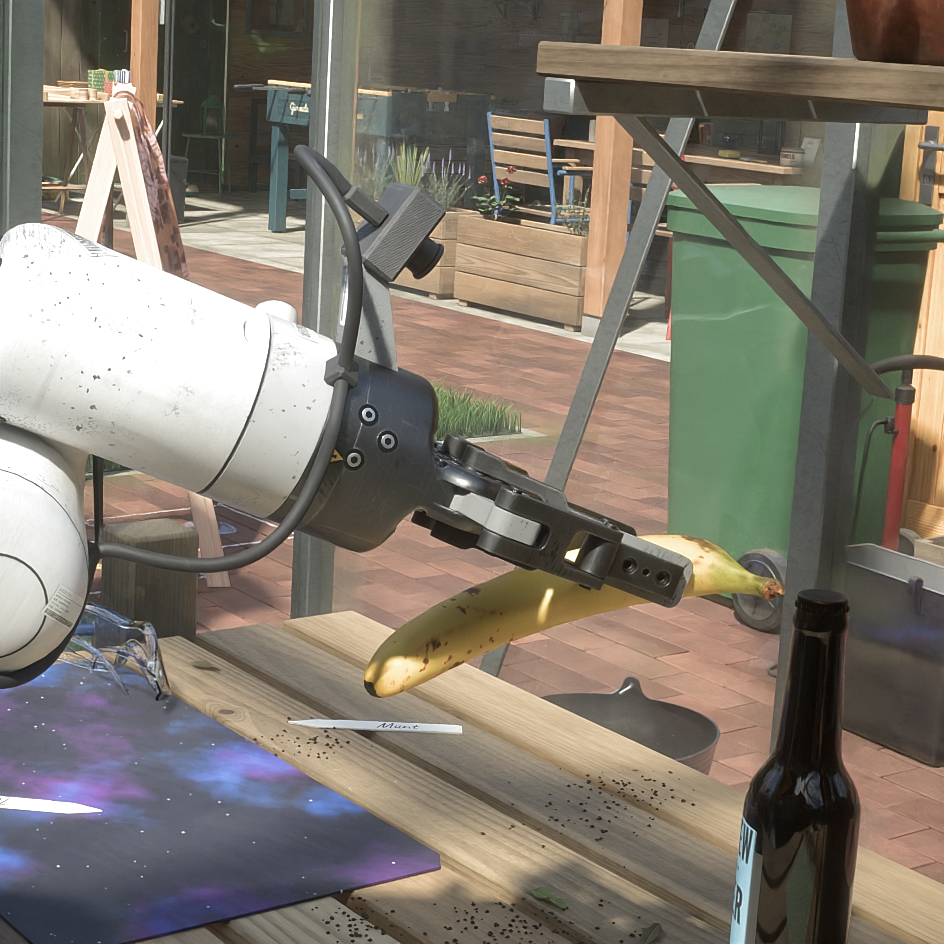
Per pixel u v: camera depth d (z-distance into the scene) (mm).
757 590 821
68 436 758
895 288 4552
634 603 857
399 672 855
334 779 1309
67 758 1312
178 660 1531
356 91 10268
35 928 1067
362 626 1644
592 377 1465
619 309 1435
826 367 1290
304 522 792
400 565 4925
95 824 1209
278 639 1597
